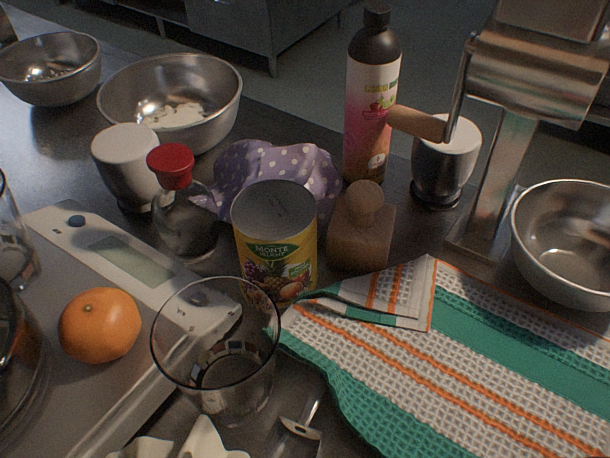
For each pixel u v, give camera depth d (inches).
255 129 26.75
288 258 16.82
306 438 15.48
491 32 14.50
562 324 18.00
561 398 16.12
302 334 17.69
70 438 13.68
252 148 21.48
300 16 90.78
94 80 27.92
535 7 13.13
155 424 15.95
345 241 18.76
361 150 21.44
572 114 14.26
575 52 13.57
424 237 21.26
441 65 96.07
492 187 18.55
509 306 18.56
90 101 28.86
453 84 91.34
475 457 14.91
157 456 14.32
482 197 19.11
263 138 26.20
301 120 27.26
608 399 16.07
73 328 13.89
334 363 16.93
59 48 29.85
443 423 15.61
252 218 16.69
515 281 19.61
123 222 22.13
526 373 16.73
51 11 115.39
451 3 115.20
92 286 17.21
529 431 15.41
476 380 16.56
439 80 92.36
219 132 23.58
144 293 17.63
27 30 35.22
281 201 17.21
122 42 104.43
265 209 16.95
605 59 13.27
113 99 24.96
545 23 13.24
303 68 96.05
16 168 24.81
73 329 13.88
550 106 14.46
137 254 19.40
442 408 15.93
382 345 17.50
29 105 28.66
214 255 20.75
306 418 15.27
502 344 17.48
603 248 20.10
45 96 26.48
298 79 93.32
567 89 13.86
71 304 14.39
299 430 15.18
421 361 17.06
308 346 17.13
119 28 108.90
